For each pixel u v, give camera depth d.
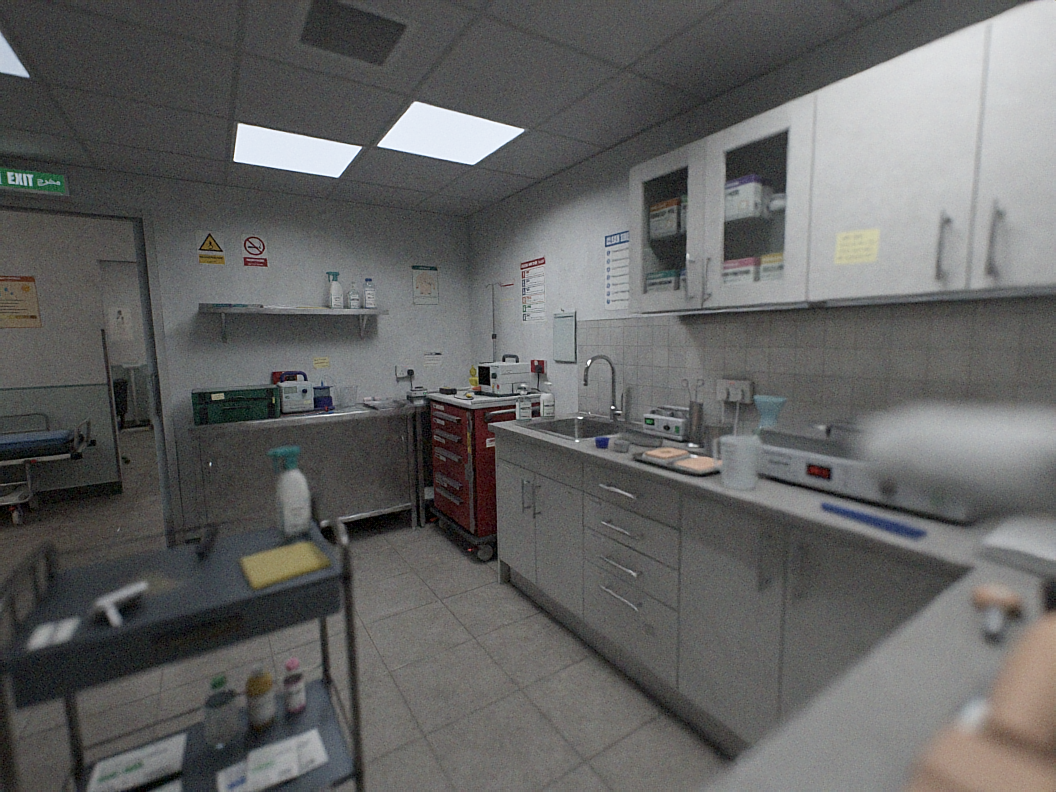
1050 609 0.704
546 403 2.692
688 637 1.607
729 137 1.641
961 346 1.410
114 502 4.208
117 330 7.710
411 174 2.893
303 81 1.833
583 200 2.748
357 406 3.410
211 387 3.091
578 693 1.869
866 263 1.331
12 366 4.004
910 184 1.236
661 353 2.347
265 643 2.212
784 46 1.661
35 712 1.821
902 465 0.275
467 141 2.418
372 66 1.734
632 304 2.071
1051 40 1.017
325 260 3.394
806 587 1.265
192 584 1.148
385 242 3.609
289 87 1.874
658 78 1.855
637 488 1.752
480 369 3.194
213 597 1.088
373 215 3.545
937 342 1.456
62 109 2.015
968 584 0.878
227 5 1.411
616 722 1.726
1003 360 1.337
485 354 3.863
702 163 1.735
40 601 1.084
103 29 1.509
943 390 1.452
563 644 2.168
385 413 3.261
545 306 3.131
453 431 3.067
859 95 1.314
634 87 1.919
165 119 2.125
